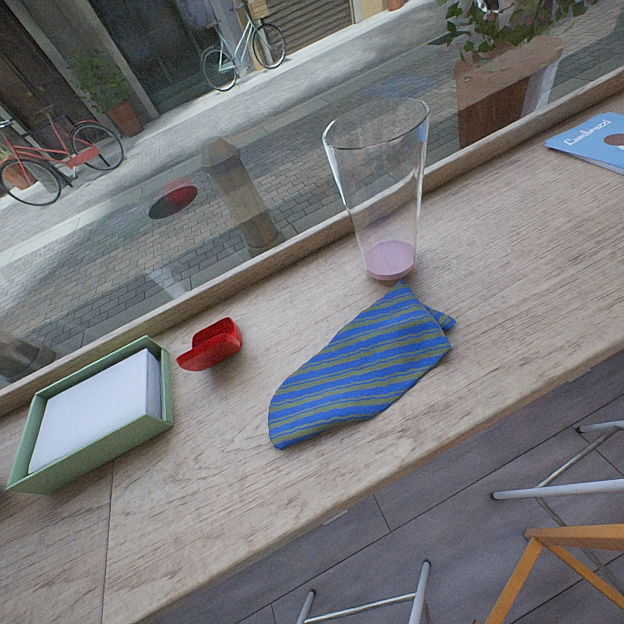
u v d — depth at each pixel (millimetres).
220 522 236
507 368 246
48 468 267
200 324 388
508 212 353
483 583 850
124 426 270
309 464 244
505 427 1067
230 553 222
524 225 334
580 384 1083
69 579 242
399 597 706
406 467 226
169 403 315
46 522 279
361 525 1012
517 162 406
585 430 948
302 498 230
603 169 352
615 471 914
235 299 398
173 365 356
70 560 251
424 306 304
